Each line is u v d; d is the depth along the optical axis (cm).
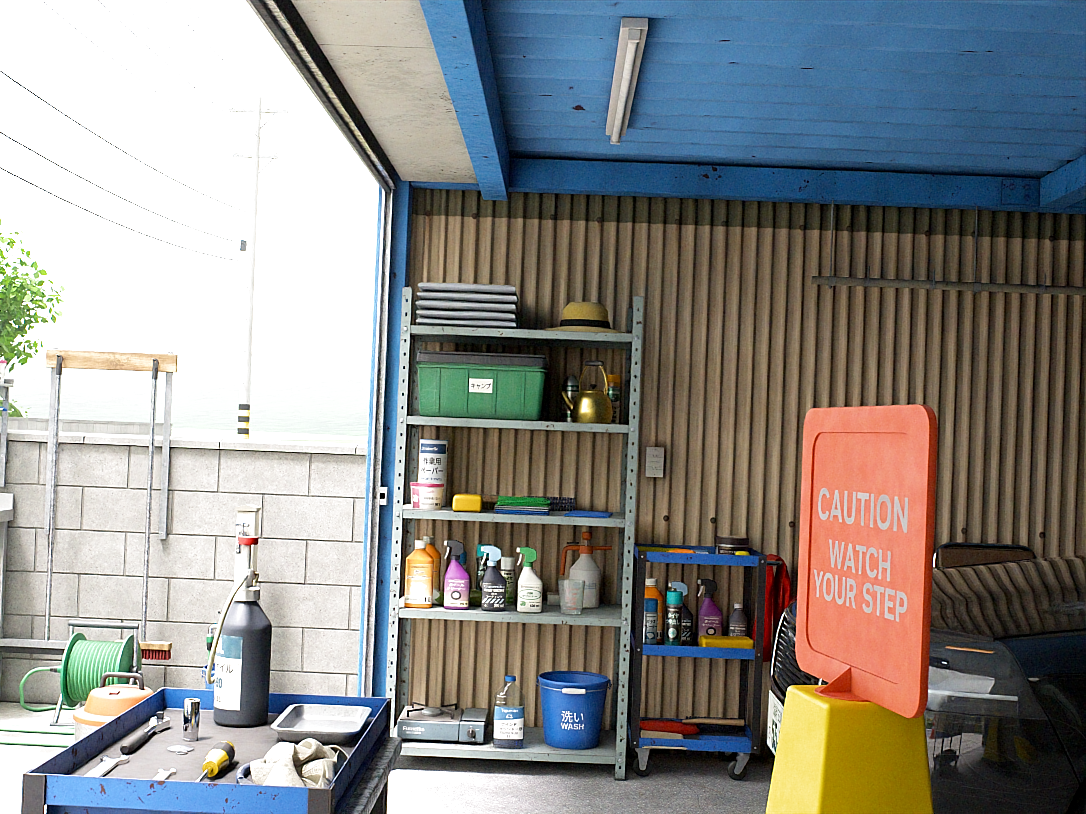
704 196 533.2
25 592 580.4
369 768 200.3
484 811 443.1
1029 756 300.3
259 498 579.5
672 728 516.6
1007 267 538.6
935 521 536.1
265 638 218.3
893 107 428.8
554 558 537.2
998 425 535.6
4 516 569.4
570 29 365.1
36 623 579.9
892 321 537.1
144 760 192.4
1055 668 301.8
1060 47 362.8
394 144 462.0
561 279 540.8
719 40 365.6
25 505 581.1
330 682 577.4
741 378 539.3
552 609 510.6
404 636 536.9
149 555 571.8
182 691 228.3
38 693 579.3
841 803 111.4
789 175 528.8
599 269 539.5
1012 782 301.4
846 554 120.0
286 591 578.7
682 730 516.7
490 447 540.3
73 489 580.9
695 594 536.1
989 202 527.4
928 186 527.9
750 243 539.8
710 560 495.8
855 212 539.6
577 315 505.9
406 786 470.6
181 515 579.9
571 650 538.2
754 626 522.2
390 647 492.6
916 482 107.0
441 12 296.0
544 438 538.2
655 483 538.6
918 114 446.3
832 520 123.3
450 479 538.8
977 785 304.2
